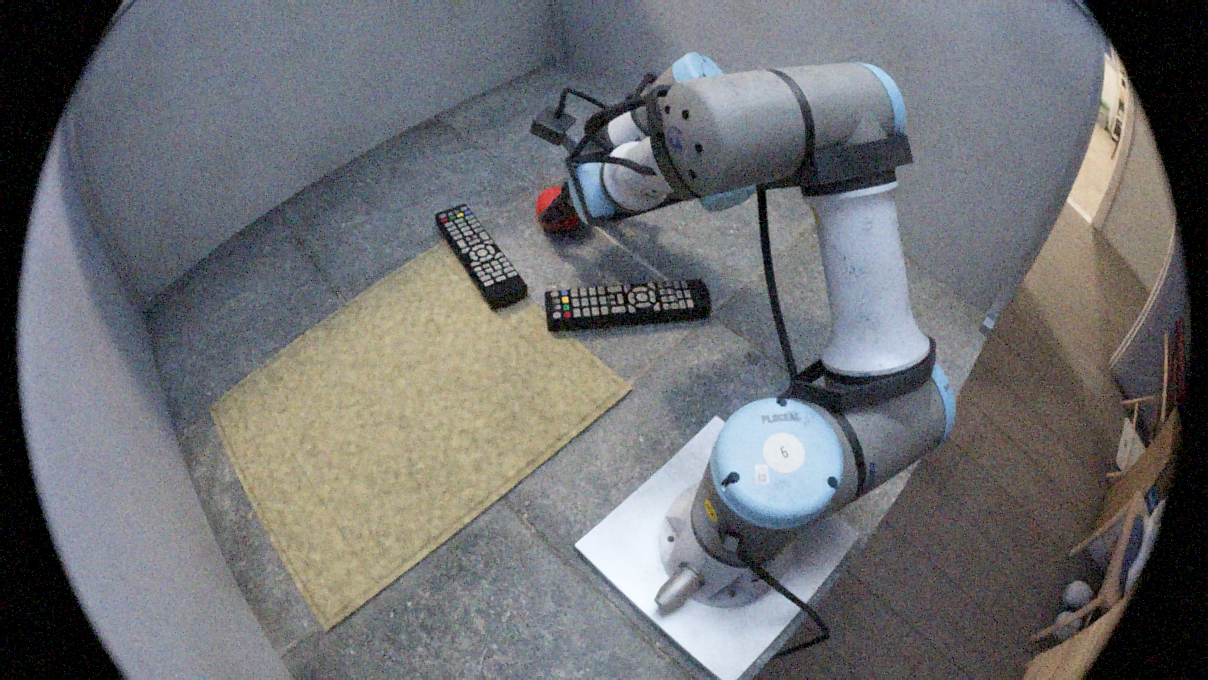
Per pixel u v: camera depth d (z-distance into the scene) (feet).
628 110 1.277
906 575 4.299
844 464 1.204
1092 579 3.780
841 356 1.304
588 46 3.386
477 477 1.894
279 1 2.028
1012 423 5.163
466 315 2.309
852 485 1.218
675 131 1.082
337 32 2.421
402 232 2.633
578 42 3.427
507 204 2.736
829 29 2.134
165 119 1.917
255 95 2.291
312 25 2.279
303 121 2.625
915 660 3.788
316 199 2.823
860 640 3.984
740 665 1.473
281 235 2.660
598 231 2.616
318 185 2.900
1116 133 10.913
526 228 2.631
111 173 1.776
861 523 1.784
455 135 3.124
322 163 2.892
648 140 1.368
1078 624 3.252
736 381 2.139
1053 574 4.002
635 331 2.278
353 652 1.508
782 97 1.029
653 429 2.022
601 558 1.692
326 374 2.133
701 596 1.541
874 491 1.853
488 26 3.102
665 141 1.154
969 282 2.330
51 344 0.896
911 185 2.315
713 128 1.001
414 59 2.900
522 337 2.243
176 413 2.007
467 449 1.956
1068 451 4.870
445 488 1.866
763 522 1.127
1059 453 4.872
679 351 2.221
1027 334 5.915
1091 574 3.829
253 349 2.221
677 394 2.107
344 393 2.083
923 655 3.803
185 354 2.201
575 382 2.122
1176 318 3.634
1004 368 5.609
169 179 2.143
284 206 2.805
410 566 1.695
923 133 2.100
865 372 1.243
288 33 2.203
